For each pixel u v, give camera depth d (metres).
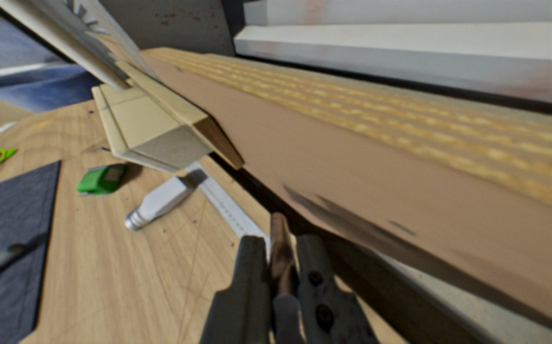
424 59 0.064
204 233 0.236
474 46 0.056
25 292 0.188
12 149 0.421
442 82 0.065
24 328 0.166
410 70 0.070
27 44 3.881
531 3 0.051
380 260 0.467
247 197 0.281
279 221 0.096
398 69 0.072
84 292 0.188
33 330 0.165
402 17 0.073
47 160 0.380
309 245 0.060
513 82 0.053
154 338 0.159
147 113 0.125
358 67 0.084
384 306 0.498
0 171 0.356
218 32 0.123
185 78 0.060
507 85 0.055
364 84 0.058
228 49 0.139
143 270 0.203
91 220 0.258
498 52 0.052
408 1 0.068
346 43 0.081
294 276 0.053
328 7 0.089
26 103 0.731
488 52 0.053
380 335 0.155
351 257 0.546
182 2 0.094
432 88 0.085
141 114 0.124
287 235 0.082
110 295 0.185
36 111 0.789
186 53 0.077
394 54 0.069
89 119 0.541
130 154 0.094
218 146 0.104
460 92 0.078
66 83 0.765
